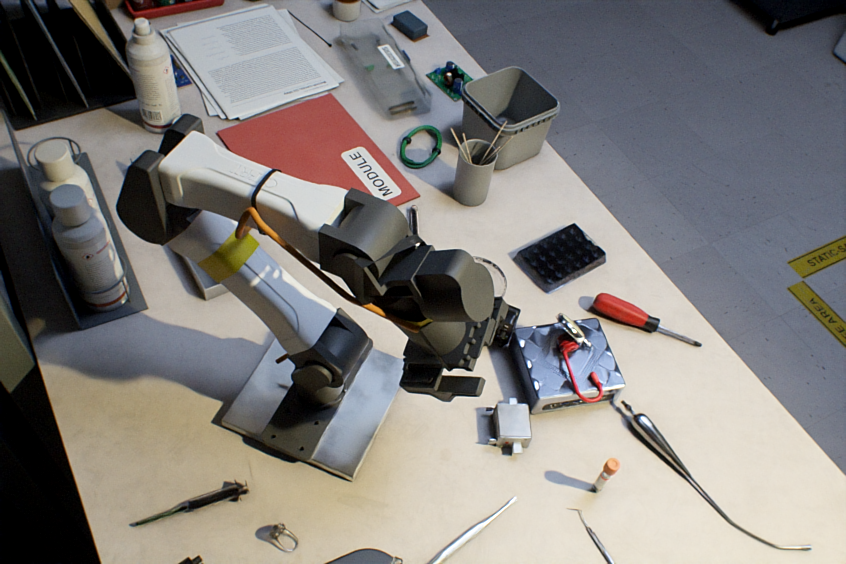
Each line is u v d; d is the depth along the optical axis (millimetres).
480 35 2953
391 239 742
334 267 744
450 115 1425
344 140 1352
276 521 944
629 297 1207
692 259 2367
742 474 1042
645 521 990
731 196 2551
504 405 1038
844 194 2608
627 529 981
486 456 1023
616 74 2887
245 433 1002
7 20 1209
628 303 1159
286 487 971
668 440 1063
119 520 927
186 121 795
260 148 1320
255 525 939
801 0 2993
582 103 2767
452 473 1004
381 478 990
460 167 1238
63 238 974
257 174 762
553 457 1031
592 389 1047
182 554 910
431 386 841
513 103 1403
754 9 3244
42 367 1039
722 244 2417
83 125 1319
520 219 1285
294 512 953
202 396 1036
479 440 1036
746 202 2540
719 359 1153
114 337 1077
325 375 912
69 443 979
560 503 993
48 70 1382
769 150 2709
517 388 1090
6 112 1320
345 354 919
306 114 1383
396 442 1022
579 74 2866
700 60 2990
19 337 995
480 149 1263
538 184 1338
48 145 999
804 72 3007
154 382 1041
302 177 1289
